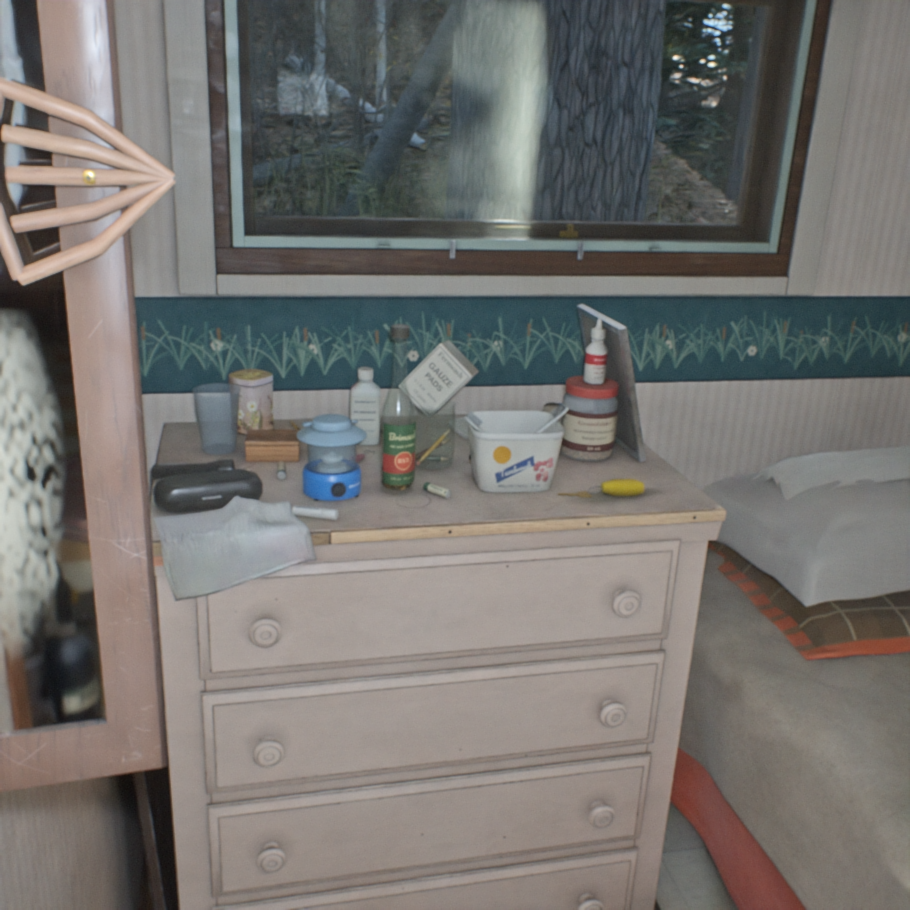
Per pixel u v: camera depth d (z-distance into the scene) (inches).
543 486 61.51
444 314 75.33
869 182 79.74
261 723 57.95
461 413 78.55
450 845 64.59
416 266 73.19
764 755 63.02
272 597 55.21
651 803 68.27
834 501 72.44
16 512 17.79
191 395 72.99
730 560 81.33
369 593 56.56
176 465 60.67
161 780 68.61
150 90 65.19
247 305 71.62
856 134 78.00
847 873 54.96
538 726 62.81
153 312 70.25
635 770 66.04
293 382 74.45
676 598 62.55
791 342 83.30
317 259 71.32
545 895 68.16
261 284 70.71
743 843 67.17
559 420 67.48
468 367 62.70
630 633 61.91
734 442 85.50
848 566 68.67
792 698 62.47
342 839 62.35
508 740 62.65
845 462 76.79
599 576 59.85
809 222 79.06
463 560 57.40
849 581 68.90
